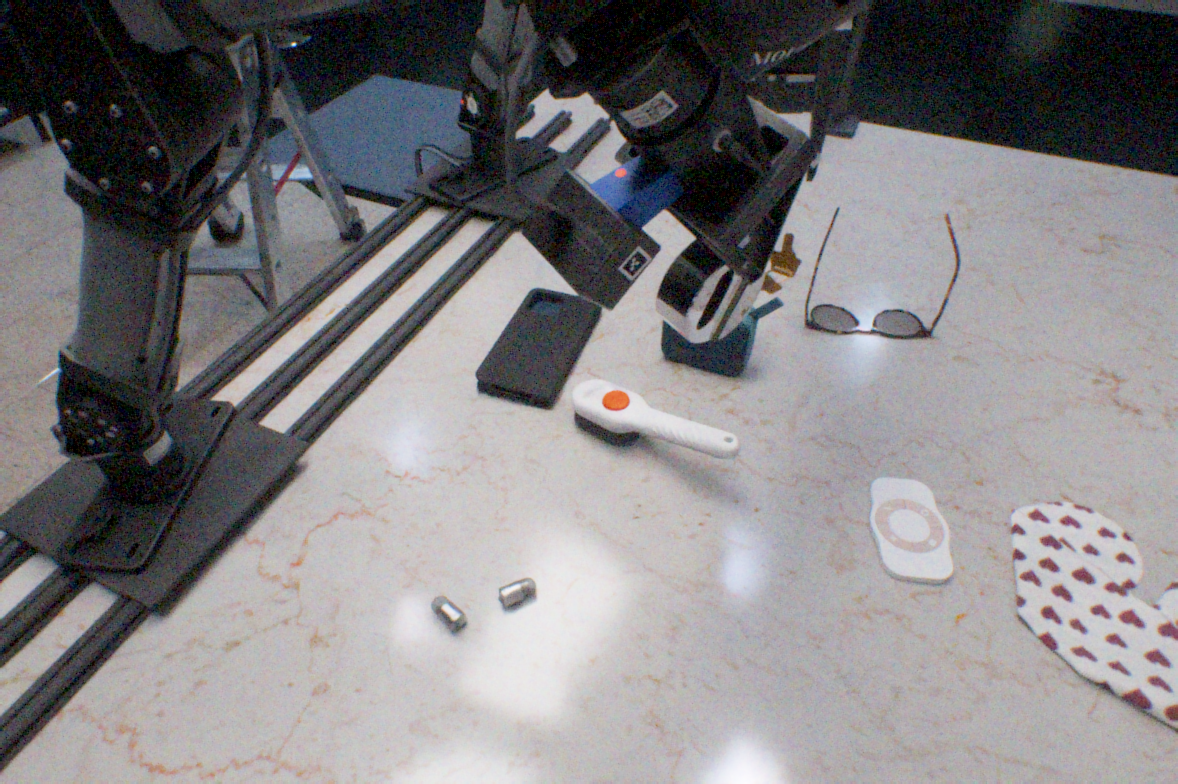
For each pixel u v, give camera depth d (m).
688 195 0.424
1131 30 3.866
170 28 0.350
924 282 0.909
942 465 0.704
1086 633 0.579
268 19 0.349
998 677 0.558
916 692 0.550
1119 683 0.542
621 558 0.635
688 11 0.315
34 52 0.351
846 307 0.876
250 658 0.575
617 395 0.715
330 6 0.340
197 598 0.612
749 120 0.329
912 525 0.647
